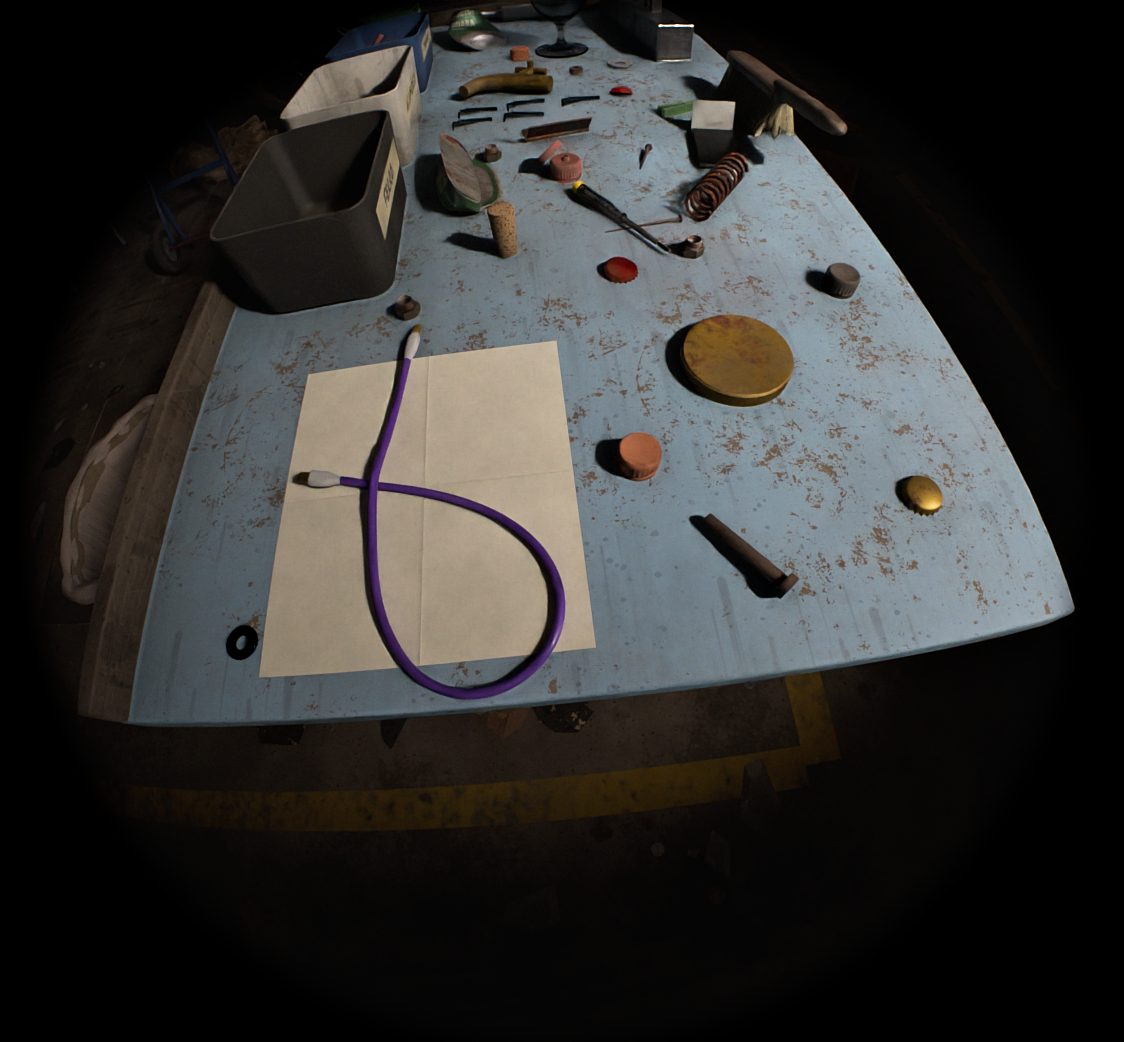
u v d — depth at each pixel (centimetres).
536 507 31.7
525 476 32.7
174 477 34.1
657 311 38.9
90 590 52.5
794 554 29.2
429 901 84.5
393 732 98.5
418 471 33.5
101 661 25.6
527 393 35.8
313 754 97.4
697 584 28.8
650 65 63.0
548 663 27.4
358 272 38.8
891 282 39.4
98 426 144.1
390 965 79.3
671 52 62.1
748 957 76.7
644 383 35.7
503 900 84.1
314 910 83.9
